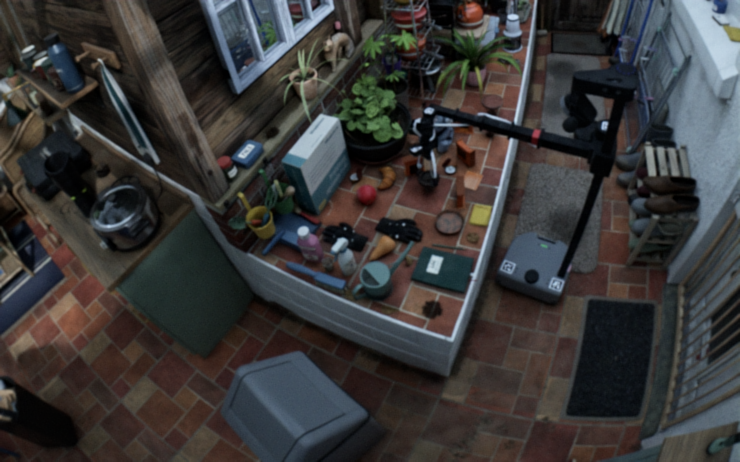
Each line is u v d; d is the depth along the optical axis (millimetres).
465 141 1880
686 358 772
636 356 1015
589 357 1118
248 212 1481
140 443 928
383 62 2137
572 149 1209
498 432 933
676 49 1980
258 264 1496
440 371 1242
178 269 1374
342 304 1269
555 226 1845
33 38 1805
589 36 3477
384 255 1379
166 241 1335
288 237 1476
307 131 1688
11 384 807
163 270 1307
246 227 1468
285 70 1855
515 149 2422
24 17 1742
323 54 2144
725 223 979
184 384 1298
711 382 551
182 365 1400
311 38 2036
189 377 1338
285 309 1709
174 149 1260
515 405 1035
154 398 1198
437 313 1110
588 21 3536
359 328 1349
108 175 1638
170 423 1076
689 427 378
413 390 1222
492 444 886
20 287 1725
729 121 1137
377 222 1538
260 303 1751
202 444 988
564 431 828
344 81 2148
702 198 1229
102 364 1337
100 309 1681
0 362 1123
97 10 1092
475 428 983
